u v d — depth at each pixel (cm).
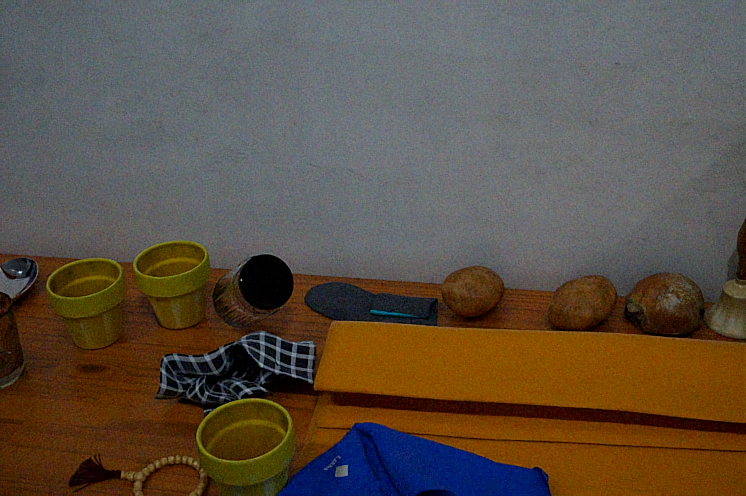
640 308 128.8
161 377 120.1
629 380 115.1
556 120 127.3
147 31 134.1
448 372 118.4
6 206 155.1
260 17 129.4
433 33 125.2
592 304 128.1
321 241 145.0
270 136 138.1
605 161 128.7
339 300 140.7
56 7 135.4
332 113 134.1
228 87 135.7
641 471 107.5
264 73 133.4
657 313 126.9
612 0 118.1
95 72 139.2
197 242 150.3
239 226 147.0
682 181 127.7
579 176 130.6
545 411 116.4
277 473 101.5
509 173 132.6
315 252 146.3
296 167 139.6
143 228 151.2
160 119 140.7
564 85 124.7
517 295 139.5
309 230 144.5
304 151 138.0
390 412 118.0
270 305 125.3
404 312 135.1
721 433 111.5
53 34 137.7
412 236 141.1
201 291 135.8
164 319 136.2
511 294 139.8
